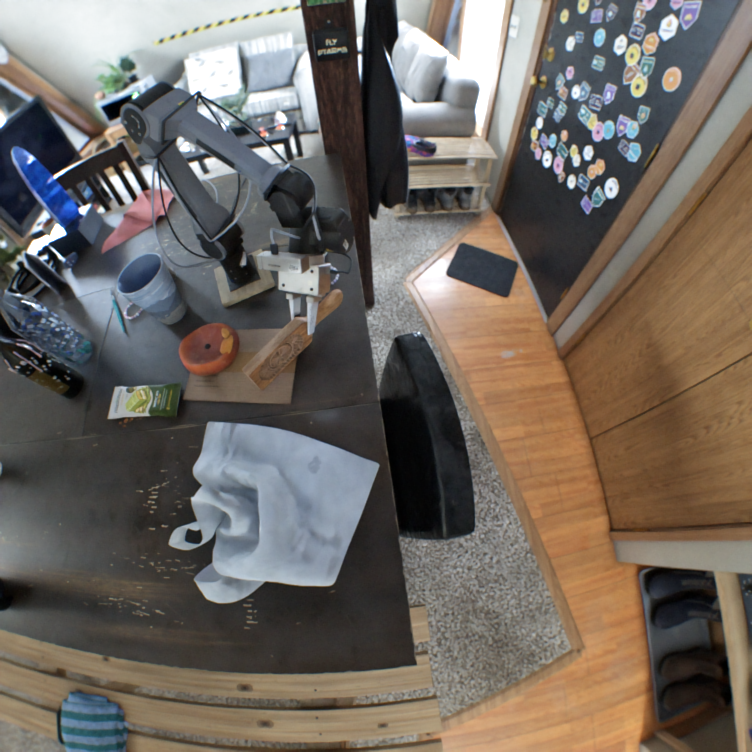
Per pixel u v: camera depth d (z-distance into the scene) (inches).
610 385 47.75
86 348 26.49
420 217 82.56
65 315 30.40
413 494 24.62
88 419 24.56
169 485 21.82
